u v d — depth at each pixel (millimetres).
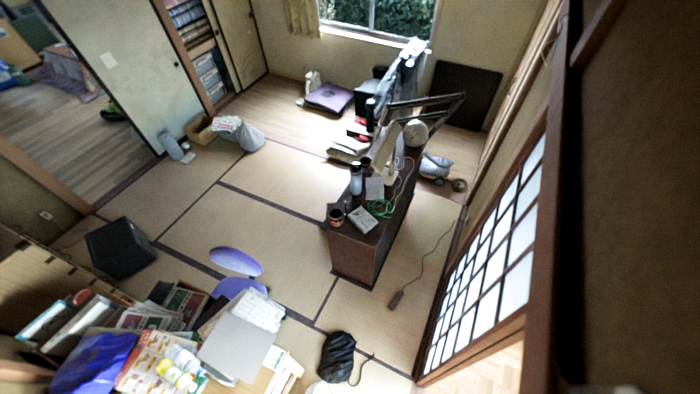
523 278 866
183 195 3170
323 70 4265
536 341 529
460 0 2933
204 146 3658
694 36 505
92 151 3597
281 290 2519
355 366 2165
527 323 591
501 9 2845
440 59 3434
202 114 3876
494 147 2437
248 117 4024
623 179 550
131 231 2531
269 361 1567
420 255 2725
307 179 3316
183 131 3703
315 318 2375
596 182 644
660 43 601
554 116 943
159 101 3299
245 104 4212
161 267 2653
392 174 2028
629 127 596
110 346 1444
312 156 3549
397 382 2103
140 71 3018
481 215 1791
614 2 880
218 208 3062
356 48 3789
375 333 2305
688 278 351
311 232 2880
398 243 2804
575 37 1292
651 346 366
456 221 2961
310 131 3840
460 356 1184
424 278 2586
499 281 1074
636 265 439
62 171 3388
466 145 3670
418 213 3023
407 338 2283
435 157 3259
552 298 536
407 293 2503
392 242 2538
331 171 3393
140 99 3108
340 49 3899
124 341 1470
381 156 1602
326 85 4249
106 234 2514
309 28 3733
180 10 3367
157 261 2689
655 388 342
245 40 4119
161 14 2996
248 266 1840
